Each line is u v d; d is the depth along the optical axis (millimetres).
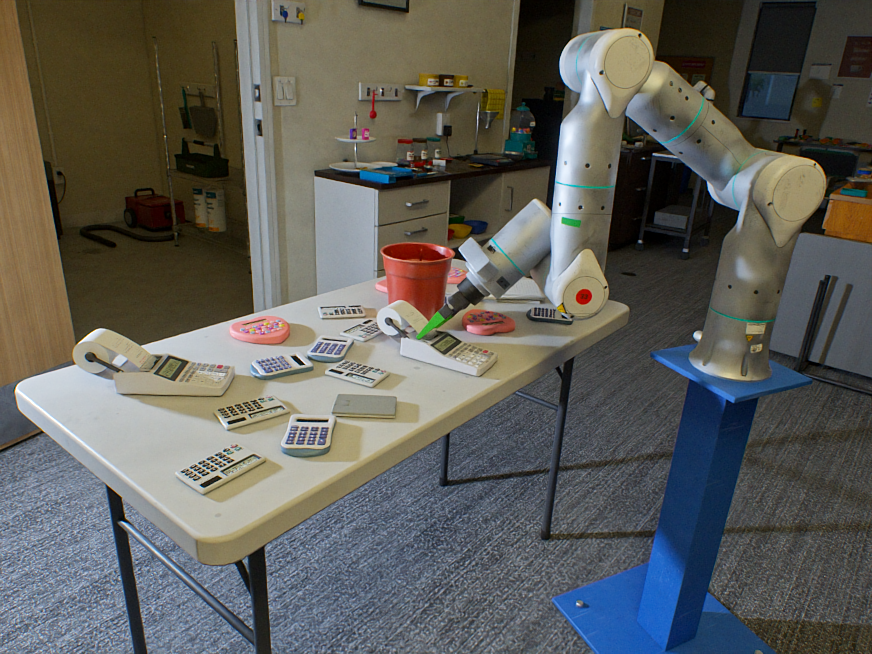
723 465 1356
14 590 1612
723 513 1425
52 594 1607
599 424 2550
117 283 3791
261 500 839
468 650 1519
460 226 3593
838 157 5427
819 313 3084
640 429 2531
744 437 1354
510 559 1812
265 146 2778
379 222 2873
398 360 1264
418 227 3095
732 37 7773
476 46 3717
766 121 7782
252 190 2877
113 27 4777
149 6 4836
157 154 5295
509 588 1710
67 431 969
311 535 1859
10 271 2052
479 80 3824
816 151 5514
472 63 3730
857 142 7270
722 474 1367
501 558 1814
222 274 4056
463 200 3752
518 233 1215
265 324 1355
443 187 3162
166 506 818
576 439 2435
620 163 4857
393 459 992
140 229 4981
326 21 2862
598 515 2017
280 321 1377
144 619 1551
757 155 1179
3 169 1968
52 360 2244
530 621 1610
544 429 2491
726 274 1226
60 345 2259
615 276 4495
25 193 2042
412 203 2957
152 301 3547
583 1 4611
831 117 7361
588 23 4630
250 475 888
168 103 5018
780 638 1603
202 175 4177
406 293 1391
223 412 1025
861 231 3075
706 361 1292
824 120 7411
